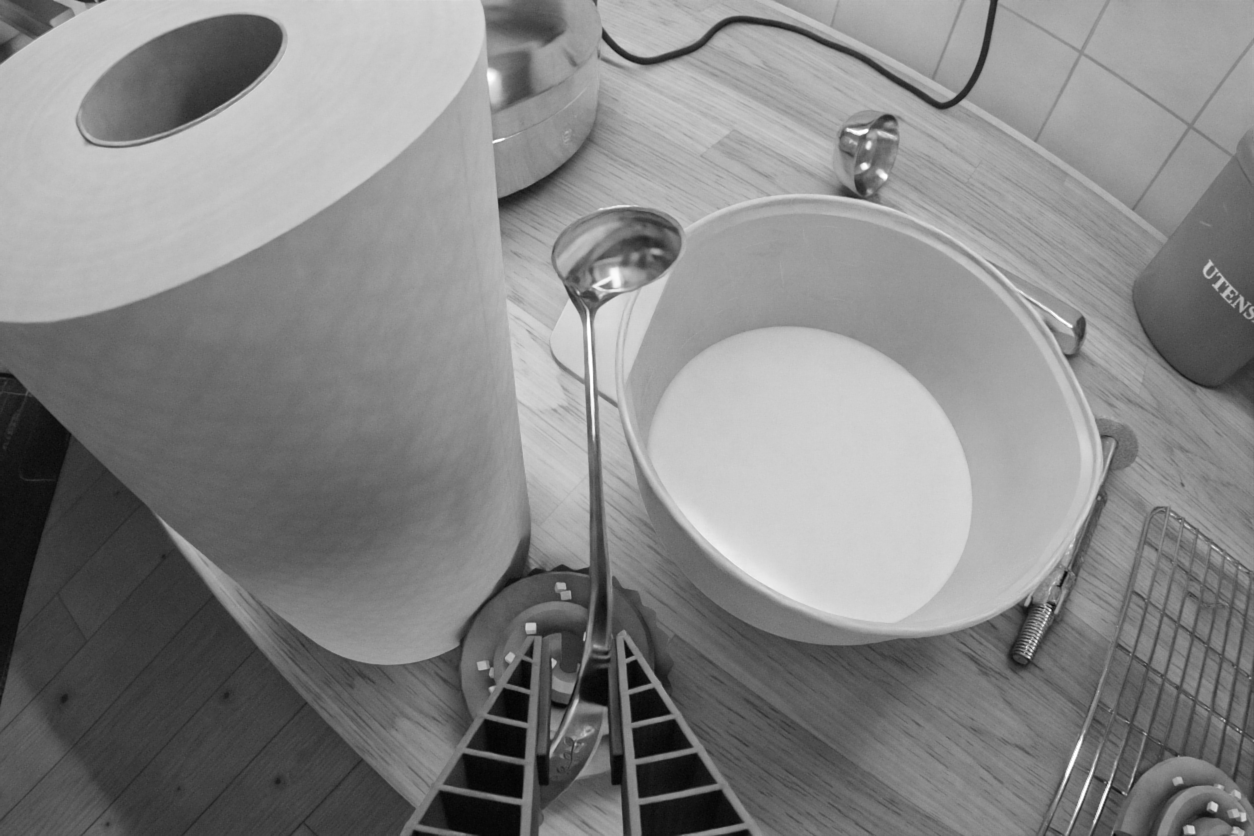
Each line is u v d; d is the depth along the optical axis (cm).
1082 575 32.1
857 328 31.7
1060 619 29.4
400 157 10.1
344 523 16.0
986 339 27.5
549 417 34.4
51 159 9.9
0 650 100.8
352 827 97.2
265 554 16.3
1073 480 22.5
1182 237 37.0
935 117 50.8
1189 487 35.4
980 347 27.9
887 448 29.4
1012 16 44.1
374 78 11.0
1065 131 47.7
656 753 13.4
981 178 47.4
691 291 27.7
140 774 95.4
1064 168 49.7
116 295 8.4
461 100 11.2
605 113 46.7
